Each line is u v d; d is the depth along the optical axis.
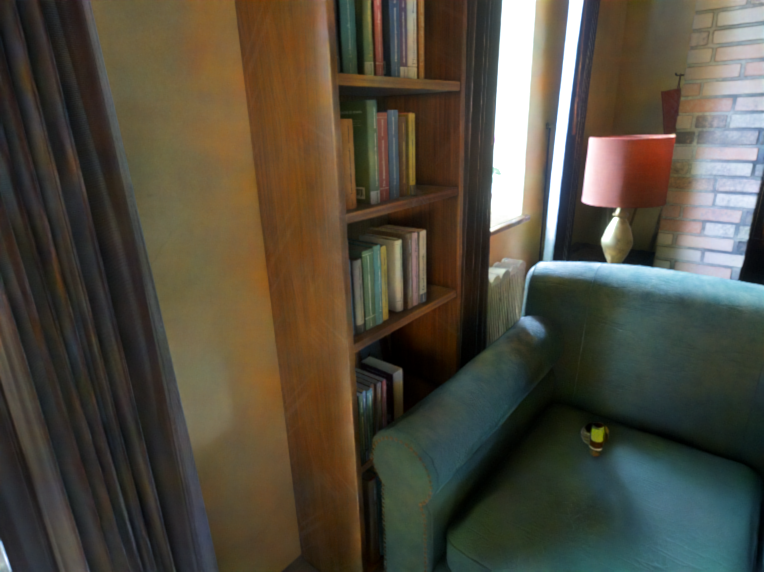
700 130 2.078
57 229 0.639
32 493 0.712
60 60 0.618
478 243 1.545
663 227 2.269
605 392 1.346
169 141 0.885
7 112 0.567
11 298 0.618
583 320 1.355
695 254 2.217
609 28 2.650
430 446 0.926
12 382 0.636
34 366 0.650
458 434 0.982
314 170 0.907
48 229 0.607
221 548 1.168
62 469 0.716
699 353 1.187
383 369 1.206
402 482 0.962
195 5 0.875
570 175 2.076
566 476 1.081
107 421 0.740
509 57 2.026
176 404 0.835
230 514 1.170
